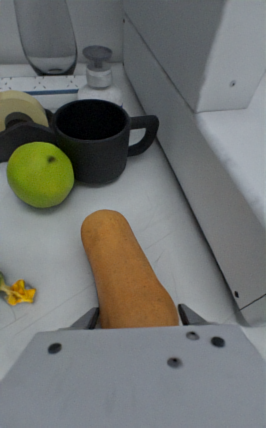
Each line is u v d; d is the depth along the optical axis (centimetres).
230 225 19.1
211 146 20.0
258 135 20.5
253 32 17.5
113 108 27.3
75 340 11.4
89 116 28.7
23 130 27.7
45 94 36.3
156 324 15.0
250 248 17.1
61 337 11.7
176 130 26.3
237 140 19.8
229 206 18.8
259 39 18.0
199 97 20.8
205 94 20.6
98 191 28.7
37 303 20.5
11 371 9.6
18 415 7.7
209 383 8.5
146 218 26.8
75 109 27.3
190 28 20.2
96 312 17.0
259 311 17.2
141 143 29.2
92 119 29.1
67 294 21.2
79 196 28.0
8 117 27.4
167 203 28.3
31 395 8.4
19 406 8.0
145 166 31.9
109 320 15.7
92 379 9.0
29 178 21.4
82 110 27.8
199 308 21.3
